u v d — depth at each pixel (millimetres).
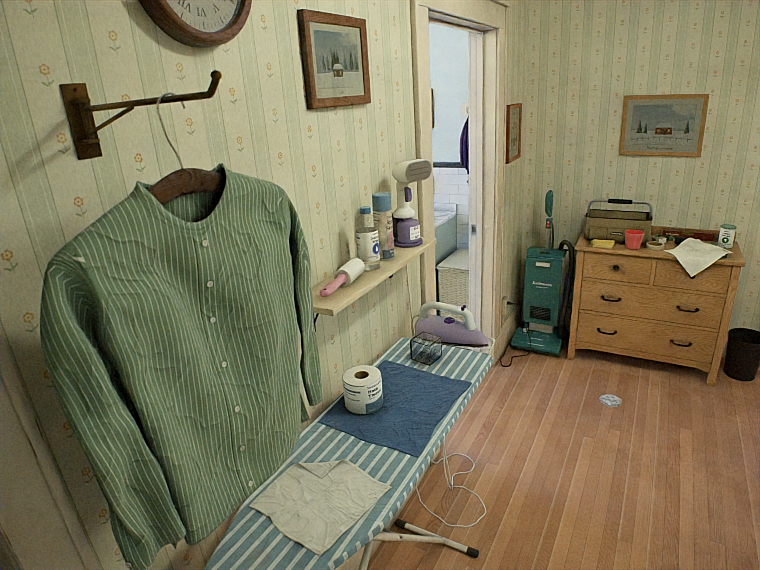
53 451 797
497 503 2147
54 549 796
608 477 2233
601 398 2792
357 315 1628
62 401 576
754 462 2225
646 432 2499
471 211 2906
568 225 3335
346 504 1102
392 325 1866
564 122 3116
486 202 2839
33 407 761
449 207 3701
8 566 786
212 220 727
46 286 541
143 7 831
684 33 2625
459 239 3776
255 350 844
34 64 696
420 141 1820
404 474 1181
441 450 2499
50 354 554
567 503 2113
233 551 999
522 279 3644
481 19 2227
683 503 2049
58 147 745
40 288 750
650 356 2950
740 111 2621
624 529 1957
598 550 1877
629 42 2777
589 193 3193
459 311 1764
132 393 640
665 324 2837
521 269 3620
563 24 2916
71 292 570
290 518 1074
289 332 921
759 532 1868
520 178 3282
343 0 1333
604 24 2807
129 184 862
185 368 722
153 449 687
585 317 3071
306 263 937
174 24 851
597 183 3146
